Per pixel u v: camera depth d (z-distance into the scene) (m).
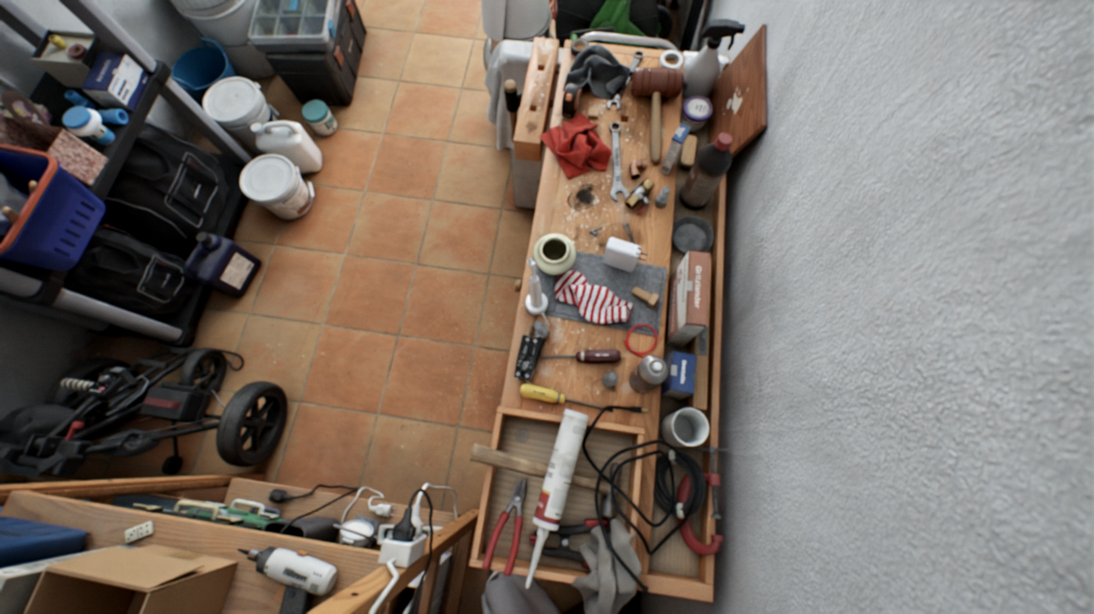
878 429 0.558
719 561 0.981
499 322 1.980
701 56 1.218
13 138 1.428
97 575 0.708
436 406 1.871
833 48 0.795
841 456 0.618
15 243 1.210
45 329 1.777
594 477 0.971
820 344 0.706
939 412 0.471
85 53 1.521
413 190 2.188
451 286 2.033
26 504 0.930
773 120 1.026
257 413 1.695
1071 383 0.351
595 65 1.256
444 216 2.142
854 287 0.645
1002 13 0.462
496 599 1.289
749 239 1.067
